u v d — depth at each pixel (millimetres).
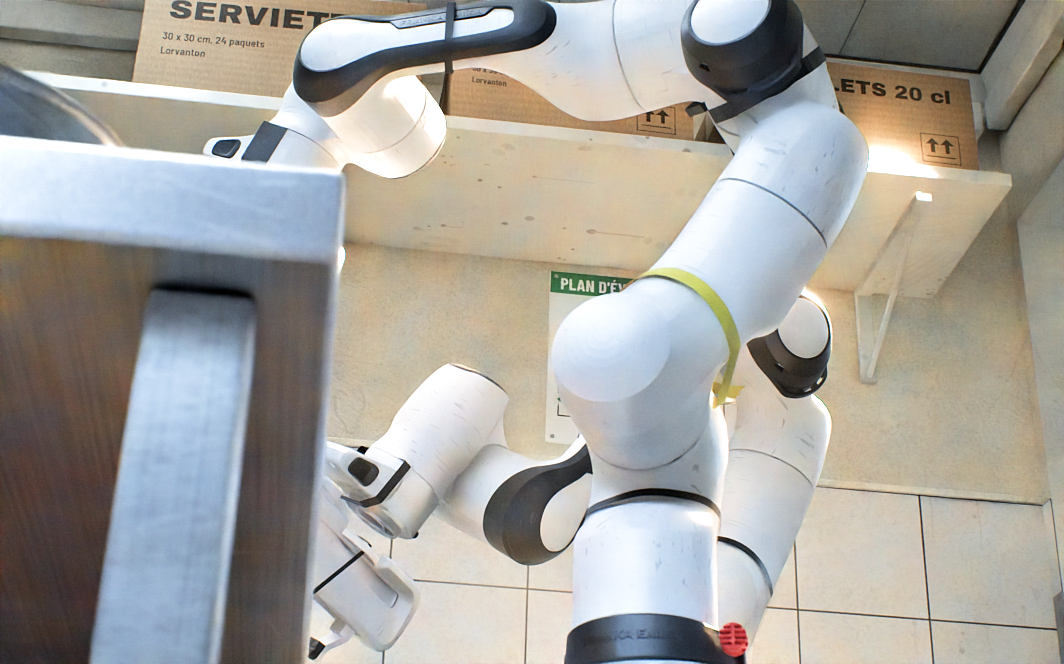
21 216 611
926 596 2562
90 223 613
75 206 616
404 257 2722
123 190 621
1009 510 2648
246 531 855
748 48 1420
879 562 2578
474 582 2478
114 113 2424
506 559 2501
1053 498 2638
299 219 625
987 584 2584
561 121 2472
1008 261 2873
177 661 573
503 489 1684
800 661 2487
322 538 1638
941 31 2916
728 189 1405
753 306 1365
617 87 1573
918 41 2942
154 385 620
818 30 2925
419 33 1591
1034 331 2778
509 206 2604
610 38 1563
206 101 2395
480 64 1583
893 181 2511
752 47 1420
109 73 2813
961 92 2607
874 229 2627
